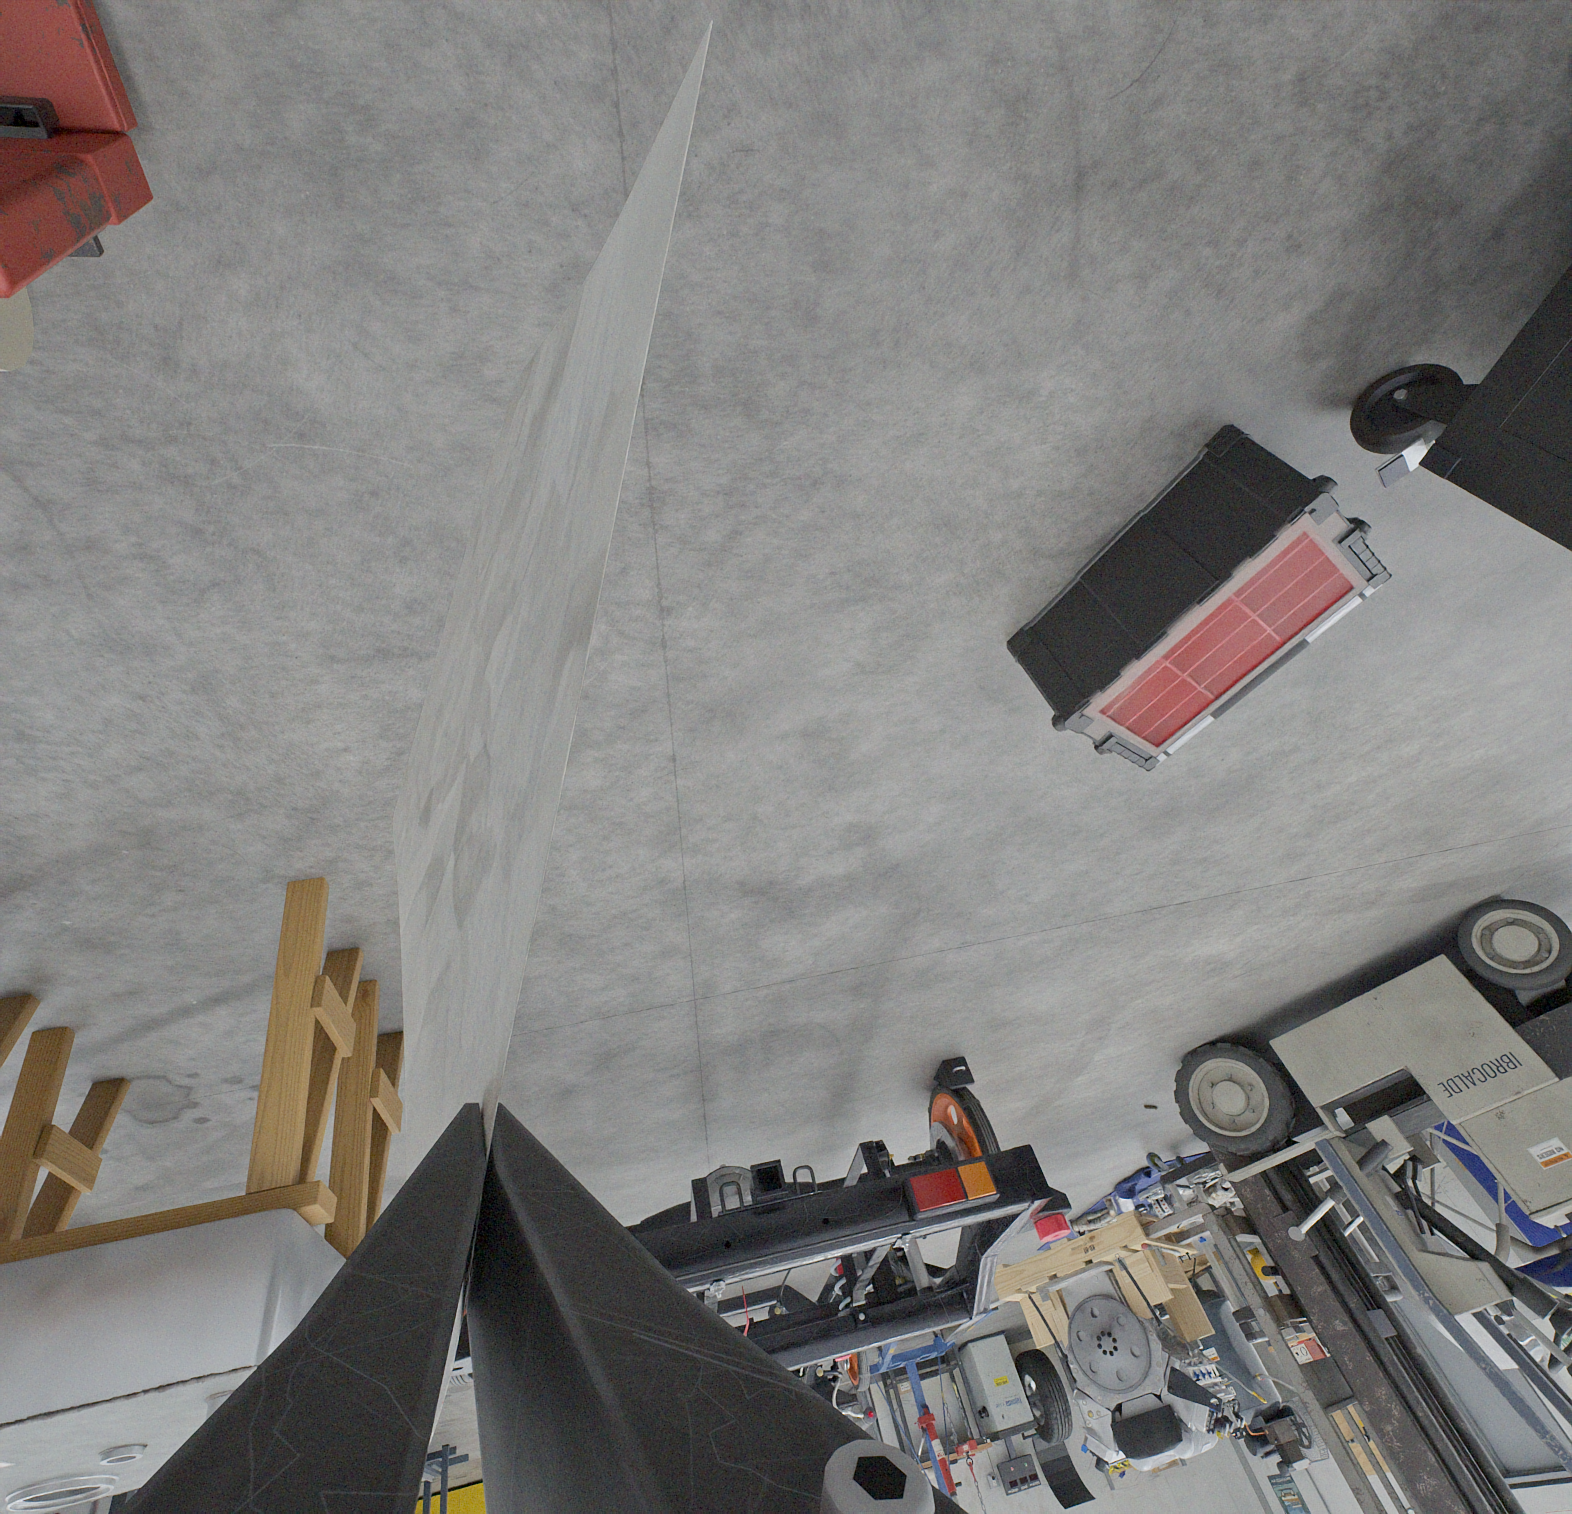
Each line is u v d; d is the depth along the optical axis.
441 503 1.167
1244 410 1.366
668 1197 3.452
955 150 1.007
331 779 1.471
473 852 0.143
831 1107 3.153
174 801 1.427
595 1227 0.070
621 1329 0.057
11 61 0.726
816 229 1.033
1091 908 2.489
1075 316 1.188
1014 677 1.693
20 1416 1.060
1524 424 1.143
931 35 0.924
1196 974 3.052
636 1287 0.062
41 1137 1.664
